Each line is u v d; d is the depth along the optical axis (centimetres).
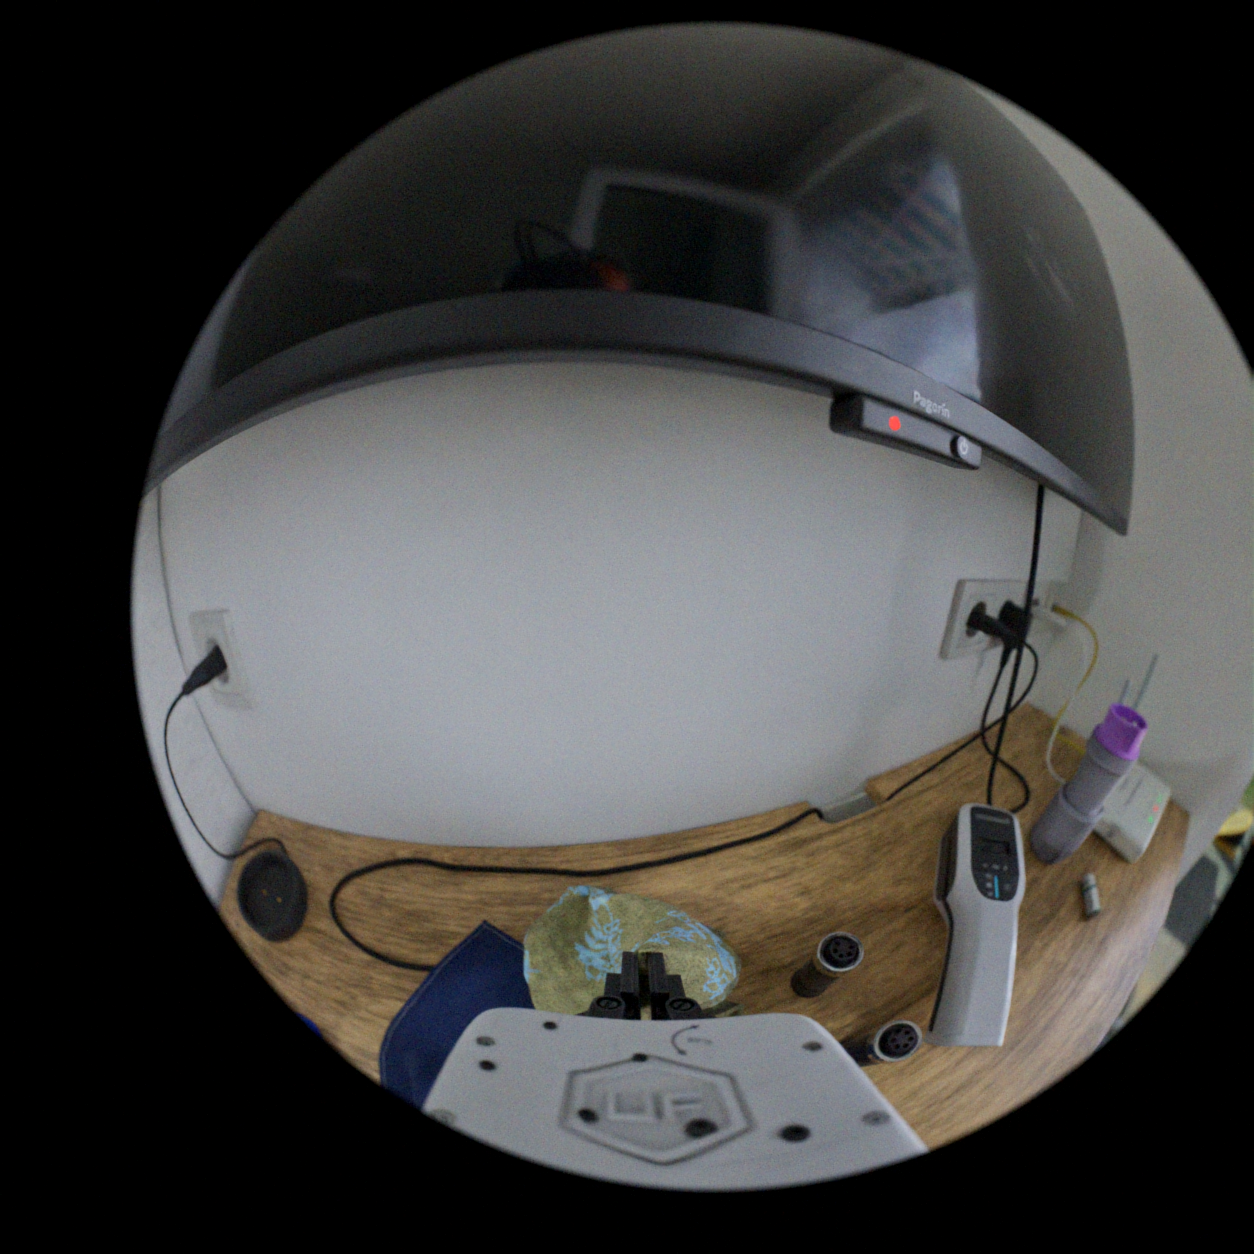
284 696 13.8
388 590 15.9
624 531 19.8
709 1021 6.0
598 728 23.2
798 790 32.3
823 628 26.5
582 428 17.3
